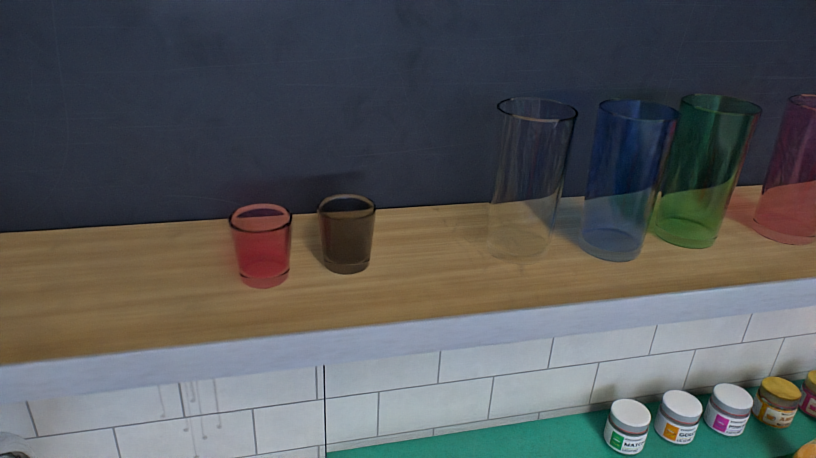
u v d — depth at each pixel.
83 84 0.519
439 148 0.625
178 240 0.558
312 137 0.588
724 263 0.566
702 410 0.871
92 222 0.574
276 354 0.432
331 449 0.771
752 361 0.893
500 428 0.822
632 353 0.823
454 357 0.750
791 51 0.674
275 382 0.701
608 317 0.493
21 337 0.425
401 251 0.559
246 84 0.551
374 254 0.551
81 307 0.460
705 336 0.843
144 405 0.673
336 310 0.471
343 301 0.483
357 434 0.770
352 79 0.571
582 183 0.687
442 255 0.556
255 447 0.739
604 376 0.831
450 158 0.633
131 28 0.508
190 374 0.422
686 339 0.836
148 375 0.414
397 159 0.620
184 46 0.524
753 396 0.902
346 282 0.508
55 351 0.414
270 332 0.443
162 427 0.692
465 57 0.588
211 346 0.416
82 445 0.677
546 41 0.600
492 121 0.626
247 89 0.553
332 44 0.553
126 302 0.468
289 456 0.759
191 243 0.554
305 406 0.729
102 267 0.511
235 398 0.698
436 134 0.617
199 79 0.539
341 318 0.462
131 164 0.558
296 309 0.470
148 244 0.549
